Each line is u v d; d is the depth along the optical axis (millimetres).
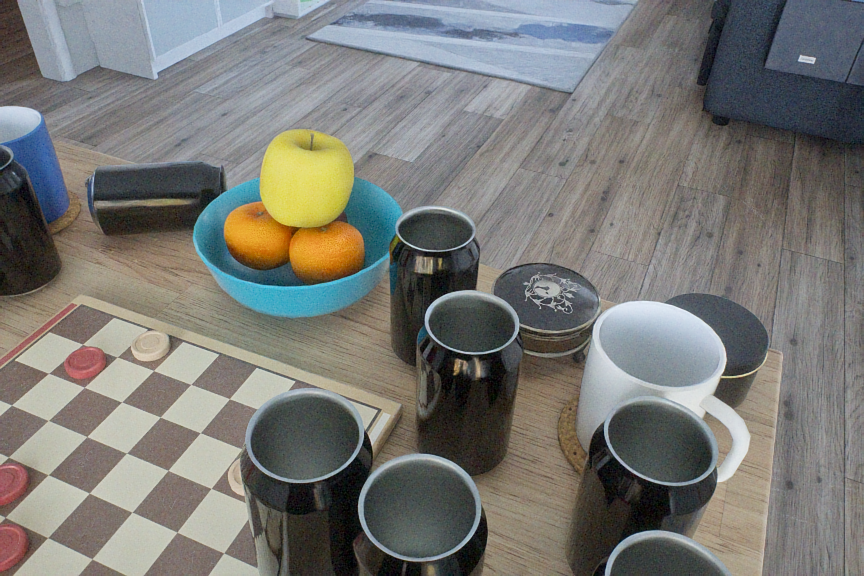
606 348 493
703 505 354
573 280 557
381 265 566
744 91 2375
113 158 797
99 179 641
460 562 319
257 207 599
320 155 548
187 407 508
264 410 357
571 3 3507
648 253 1936
